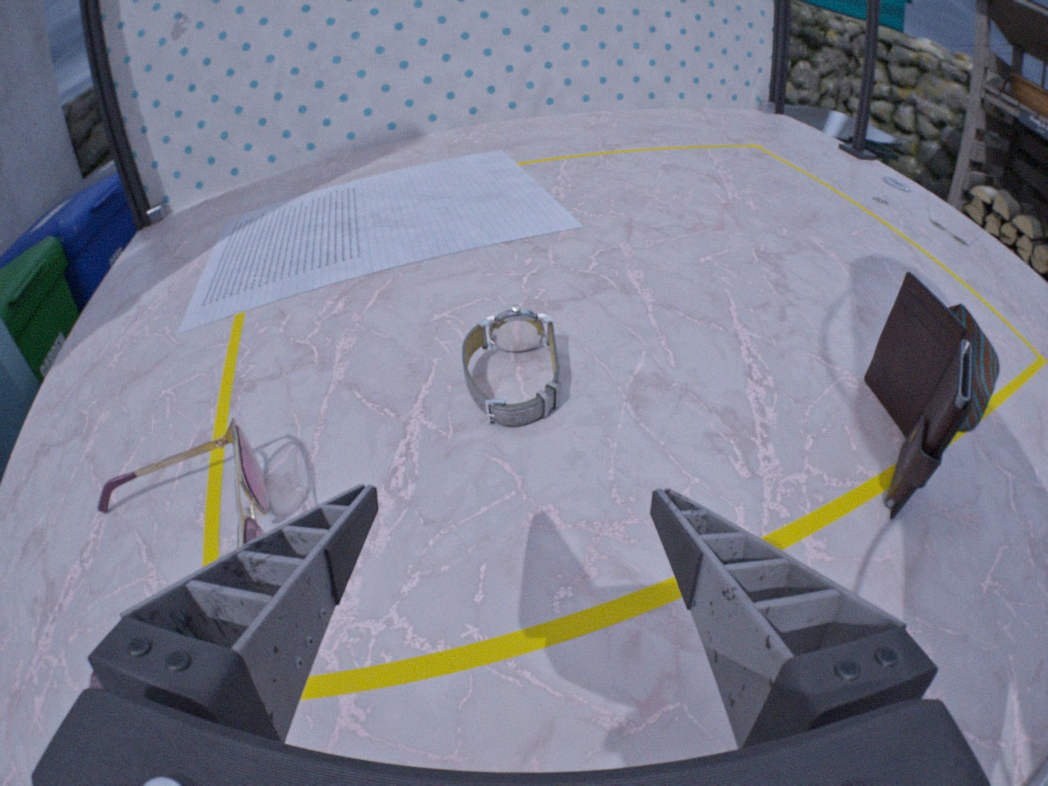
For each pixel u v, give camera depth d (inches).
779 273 16.32
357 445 11.85
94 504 10.57
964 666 6.01
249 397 13.37
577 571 9.22
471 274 17.05
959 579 7.48
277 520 10.33
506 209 20.76
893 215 20.83
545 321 12.94
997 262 17.84
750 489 10.16
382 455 11.58
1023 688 4.87
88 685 6.72
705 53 32.09
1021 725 4.23
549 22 28.14
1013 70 37.82
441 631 8.47
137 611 2.38
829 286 15.69
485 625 8.53
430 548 9.77
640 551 9.41
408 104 29.75
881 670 1.98
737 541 4.07
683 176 23.21
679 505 5.13
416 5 24.99
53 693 6.23
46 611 7.86
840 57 84.12
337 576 3.95
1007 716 4.62
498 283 16.50
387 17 25.01
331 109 28.20
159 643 2.14
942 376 8.35
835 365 12.74
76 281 38.24
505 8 26.71
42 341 30.15
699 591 3.80
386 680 7.76
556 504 10.36
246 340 15.45
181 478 11.27
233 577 3.40
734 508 9.87
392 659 8.07
